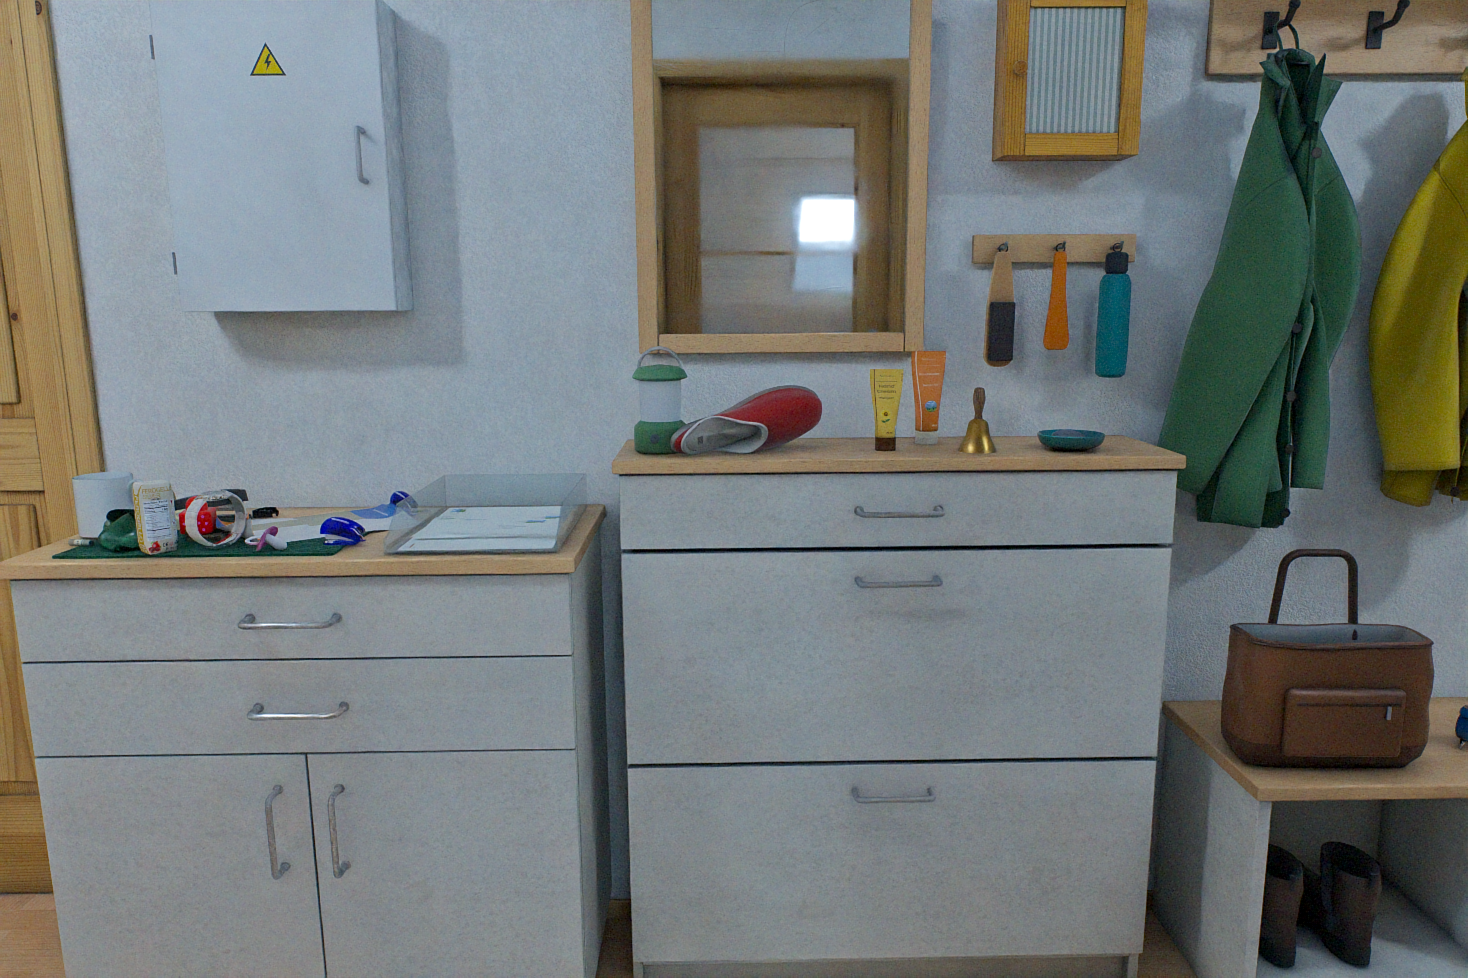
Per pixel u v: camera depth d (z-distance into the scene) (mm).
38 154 1758
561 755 1567
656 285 1809
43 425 1965
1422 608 1968
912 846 1758
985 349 1818
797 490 1641
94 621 1515
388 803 1576
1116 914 1789
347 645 1529
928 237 1824
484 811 1581
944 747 1726
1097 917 1789
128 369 1841
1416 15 1752
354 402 1859
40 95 1741
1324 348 1729
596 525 1761
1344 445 1907
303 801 1573
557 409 1868
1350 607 1733
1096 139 1725
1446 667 1991
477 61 1757
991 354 1803
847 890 1771
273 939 1614
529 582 1516
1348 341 1872
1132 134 1724
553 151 1786
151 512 1499
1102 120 1724
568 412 1869
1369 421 1900
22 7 1715
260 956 1619
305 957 1621
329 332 1835
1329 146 1808
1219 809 1772
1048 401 1882
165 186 1785
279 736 1553
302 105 1666
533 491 1895
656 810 1737
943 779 1736
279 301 1722
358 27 1646
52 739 1547
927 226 1821
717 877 1762
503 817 1584
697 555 1657
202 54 1650
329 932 1614
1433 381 1748
